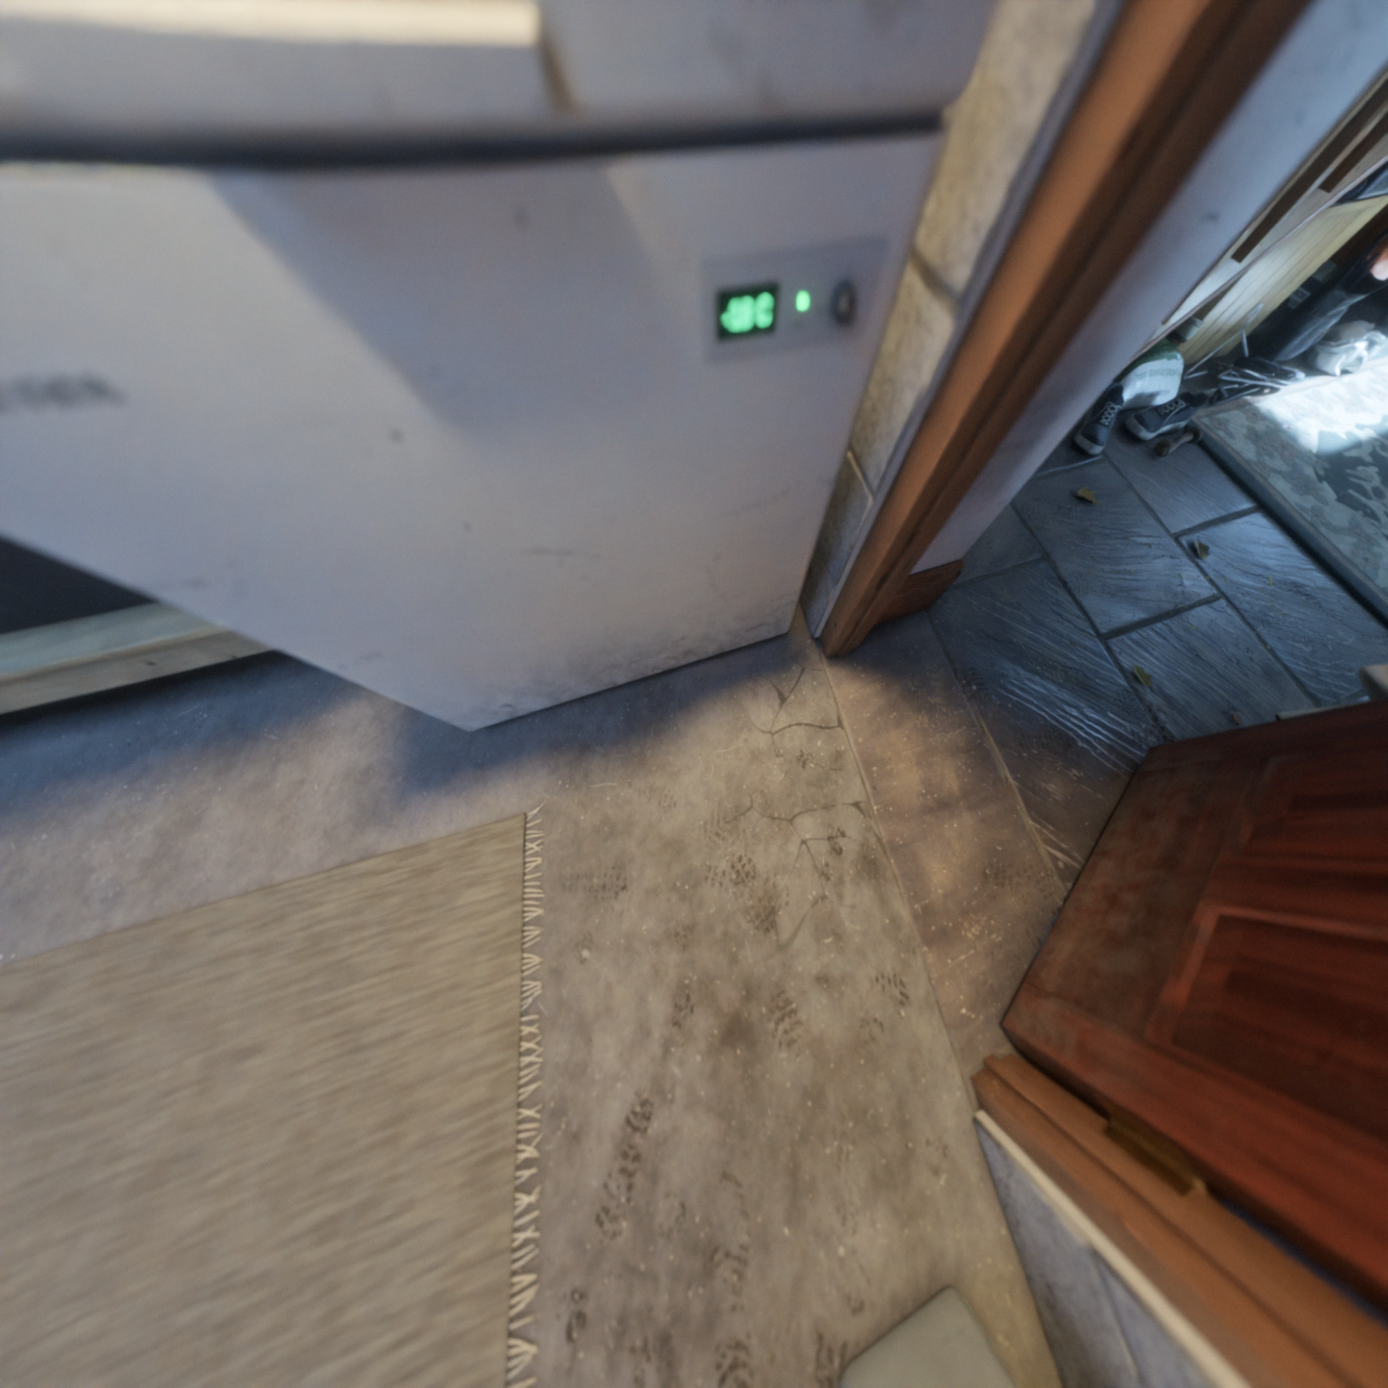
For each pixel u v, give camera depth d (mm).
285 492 344
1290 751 666
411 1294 566
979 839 845
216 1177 602
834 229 318
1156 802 798
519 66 193
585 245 277
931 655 1017
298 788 822
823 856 816
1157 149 276
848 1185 630
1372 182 1172
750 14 221
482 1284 572
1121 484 1305
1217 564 1185
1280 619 1114
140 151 209
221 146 214
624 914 759
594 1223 602
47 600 641
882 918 777
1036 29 286
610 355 338
